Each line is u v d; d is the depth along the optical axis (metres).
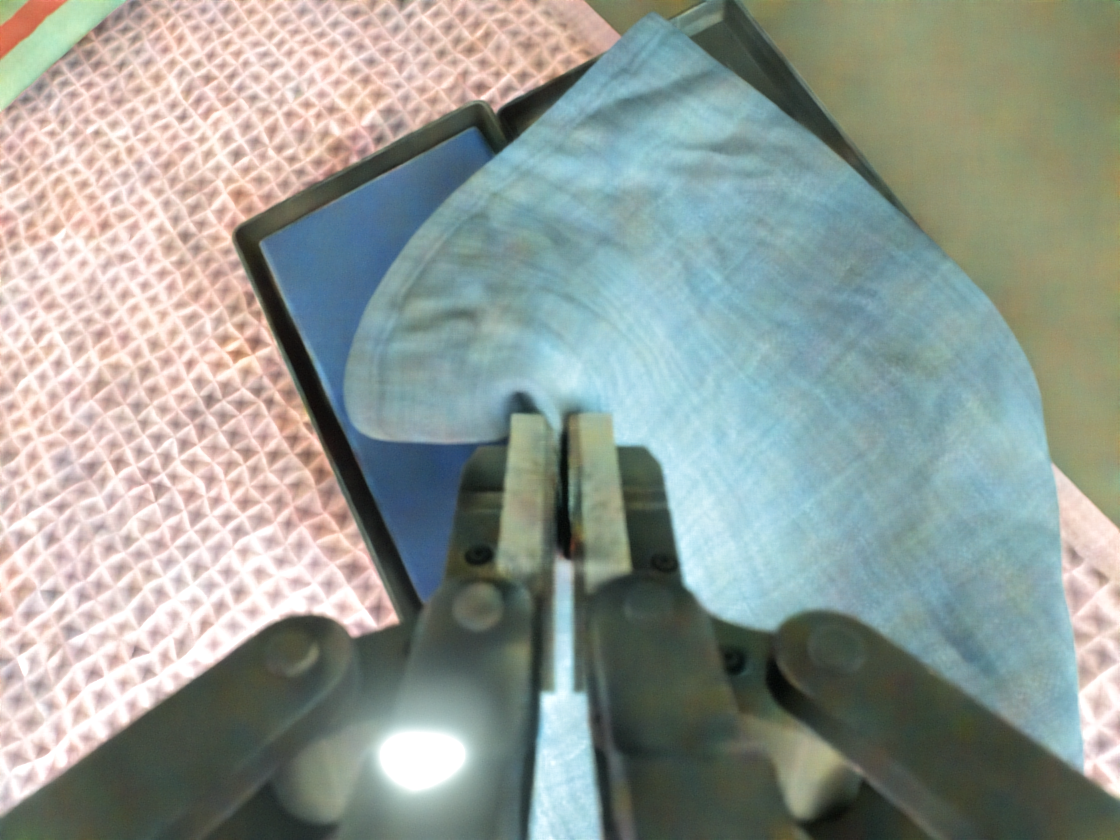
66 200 0.216
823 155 0.172
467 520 0.101
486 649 0.076
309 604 0.176
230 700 0.071
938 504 0.153
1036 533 0.145
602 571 0.087
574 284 0.141
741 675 0.079
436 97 0.210
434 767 0.060
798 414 0.164
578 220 0.162
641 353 0.143
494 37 0.213
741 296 0.168
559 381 0.120
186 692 0.072
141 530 0.186
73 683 0.177
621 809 0.062
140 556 0.184
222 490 0.186
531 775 0.085
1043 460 0.148
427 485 0.165
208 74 0.222
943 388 0.152
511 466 0.104
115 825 0.061
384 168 0.192
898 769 0.065
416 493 0.165
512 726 0.068
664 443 0.146
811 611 0.080
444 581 0.091
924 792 0.063
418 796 0.058
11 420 0.198
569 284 0.140
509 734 0.068
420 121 0.209
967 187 0.188
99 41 0.231
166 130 0.218
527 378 0.115
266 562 0.180
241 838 0.079
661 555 0.094
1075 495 0.163
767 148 0.173
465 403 0.122
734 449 0.157
